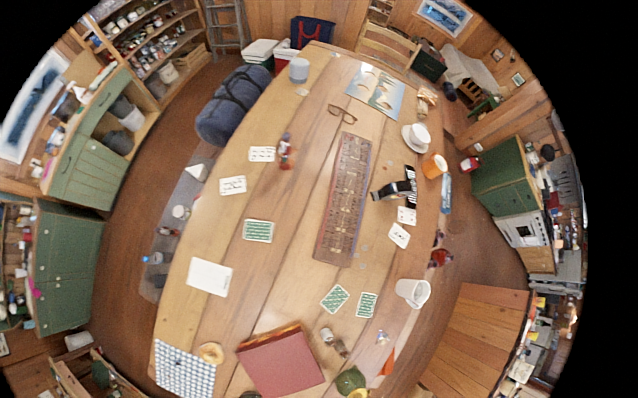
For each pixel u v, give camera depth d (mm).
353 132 589
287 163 555
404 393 1275
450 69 1231
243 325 565
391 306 566
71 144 559
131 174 1364
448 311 1308
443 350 1191
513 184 696
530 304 396
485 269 1320
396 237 574
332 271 571
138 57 772
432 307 1311
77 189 800
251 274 571
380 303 566
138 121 1194
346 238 551
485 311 889
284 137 415
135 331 1308
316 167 584
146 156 1370
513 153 605
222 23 891
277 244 575
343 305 567
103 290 1321
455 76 1171
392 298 567
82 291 1120
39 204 497
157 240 886
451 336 1180
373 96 593
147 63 794
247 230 559
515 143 535
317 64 607
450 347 1123
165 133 1378
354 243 550
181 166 1362
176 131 1378
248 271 572
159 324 564
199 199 580
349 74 605
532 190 485
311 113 593
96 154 851
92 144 761
